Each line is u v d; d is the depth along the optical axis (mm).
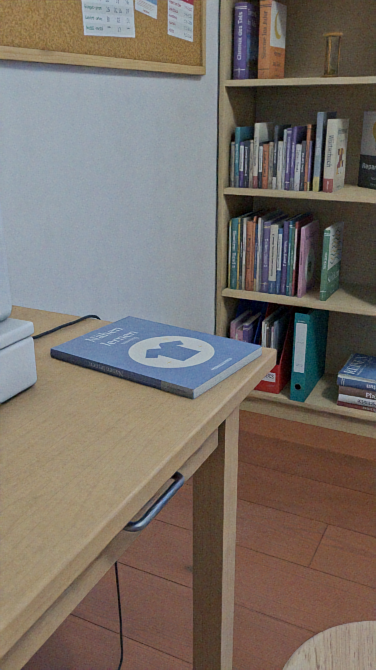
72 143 1389
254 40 2010
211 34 1906
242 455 2041
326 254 2037
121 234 1623
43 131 1298
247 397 2316
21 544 502
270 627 1375
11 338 719
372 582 1502
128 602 1445
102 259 1562
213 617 991
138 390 768
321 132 1927
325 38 2072
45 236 1354
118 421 694
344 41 2049
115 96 1508
